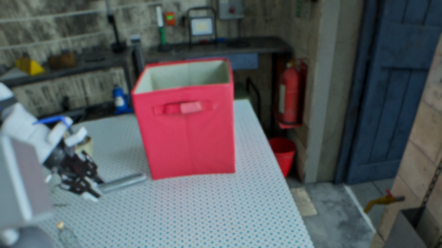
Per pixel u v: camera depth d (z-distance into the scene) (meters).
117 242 0.744
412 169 0.943
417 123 0.867
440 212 0.844
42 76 1.481
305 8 1.394
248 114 1.230
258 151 1.026
